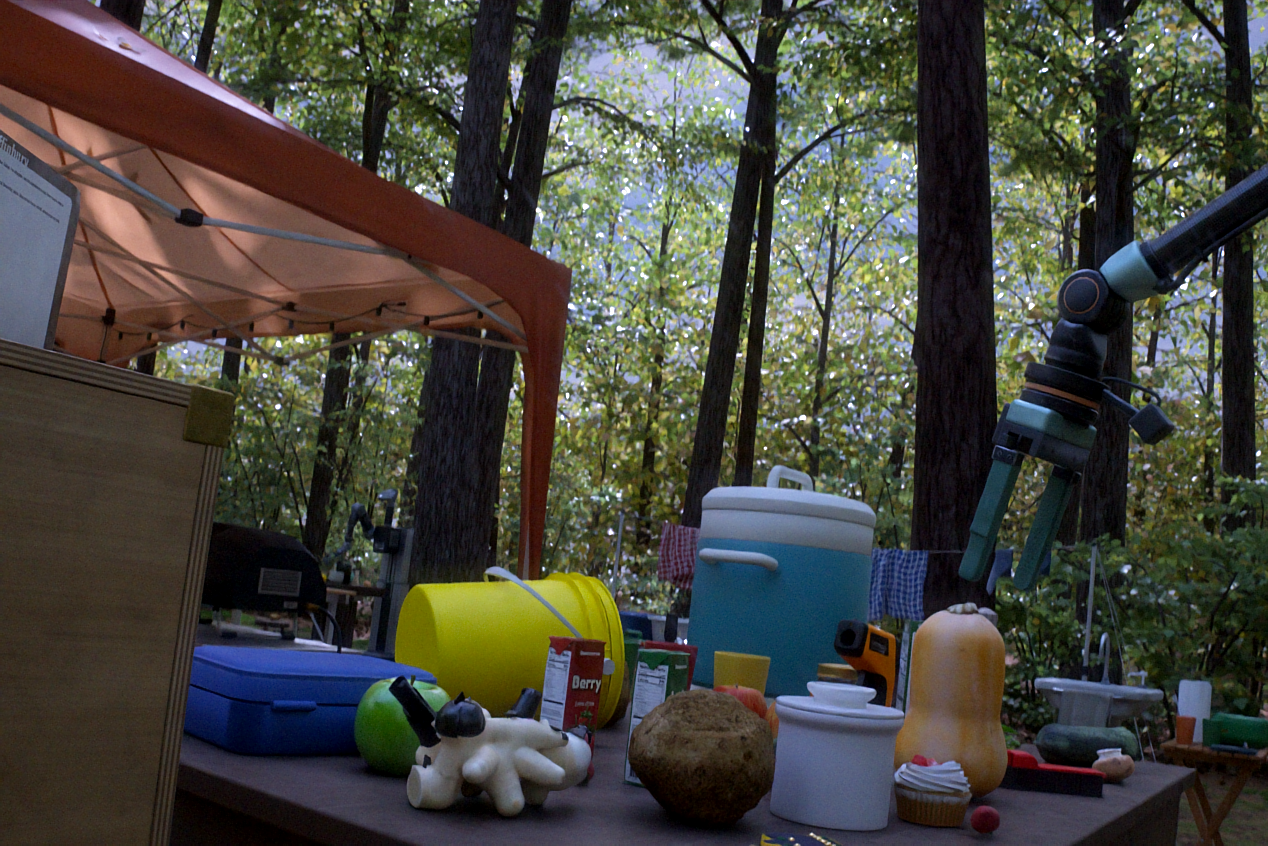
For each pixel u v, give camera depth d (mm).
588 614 1184
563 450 39559
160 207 2715
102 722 551
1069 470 944
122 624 561
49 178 650
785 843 769
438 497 10472
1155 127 10006
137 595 568
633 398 36010
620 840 765
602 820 825
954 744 1067
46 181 647
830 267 31308
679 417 31202
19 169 615
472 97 11225
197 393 595
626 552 35332
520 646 1143
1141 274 865
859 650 1252
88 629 545
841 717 890
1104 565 10653
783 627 1598
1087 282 892
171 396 583
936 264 8250
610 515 37222
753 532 1634
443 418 10602
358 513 8963
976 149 8309
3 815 506
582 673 1041
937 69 8465
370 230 3232
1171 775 1430
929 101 8478
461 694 792
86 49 2487
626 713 1544
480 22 11421
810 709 901
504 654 1133
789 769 910
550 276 3907
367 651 9086
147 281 5229
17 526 515
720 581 1650
